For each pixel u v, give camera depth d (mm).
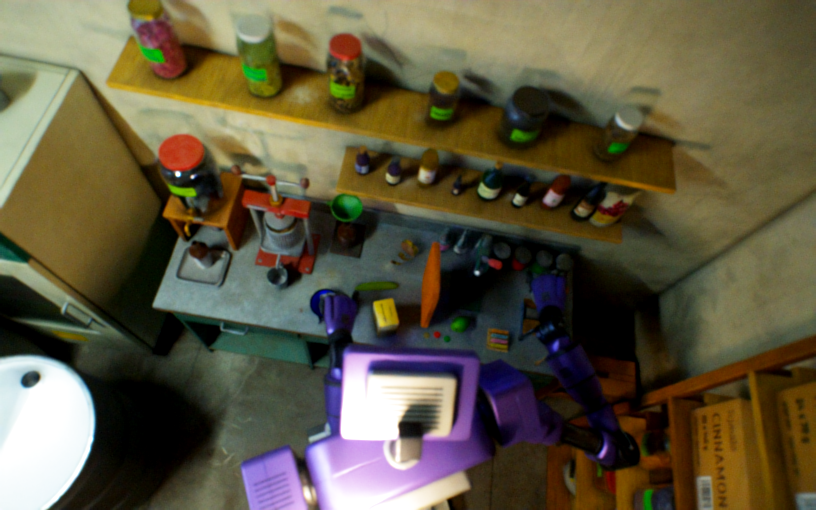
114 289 2193
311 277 2211
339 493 1269
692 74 1407
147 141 2060
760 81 1397
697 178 1795
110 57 1660
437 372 1223
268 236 2101
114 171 2037
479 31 1378
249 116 1831
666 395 1758
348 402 1231
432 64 1502
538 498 2752
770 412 1338
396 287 2221
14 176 1535
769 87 1410
